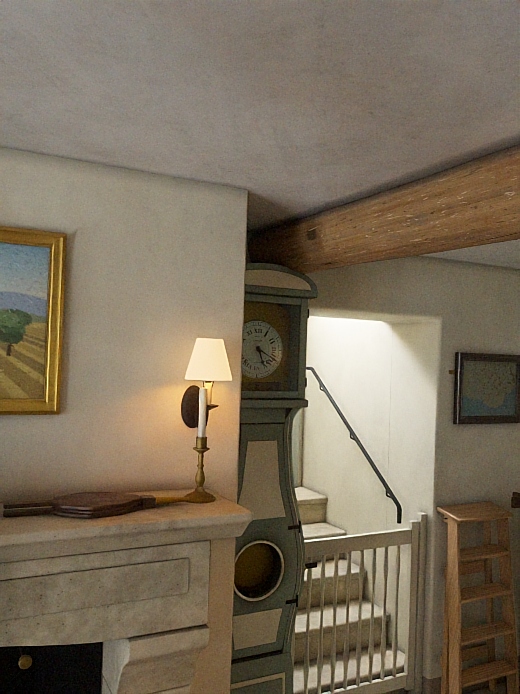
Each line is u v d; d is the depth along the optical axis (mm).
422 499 3469
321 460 4397
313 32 1098
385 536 3313
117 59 1225
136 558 1693
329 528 4160
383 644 3311
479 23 1050
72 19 1083
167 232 2012
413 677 3401
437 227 1831
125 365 1951
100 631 1650
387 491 3638
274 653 2664
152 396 1991
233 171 1938
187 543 1761
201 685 2071
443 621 3419
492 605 3480
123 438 1949
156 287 1996
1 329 1781
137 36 1134
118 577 1664
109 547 1635
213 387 2087
